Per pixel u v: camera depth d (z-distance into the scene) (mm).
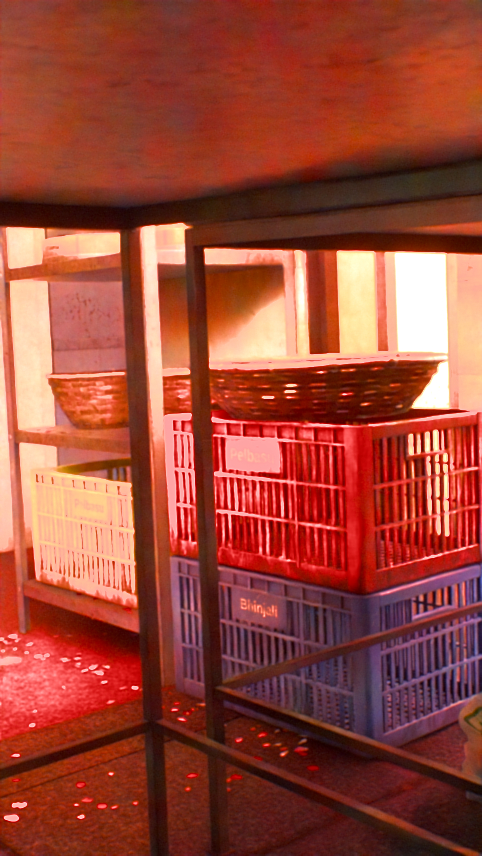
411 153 925
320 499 2375
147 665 1450
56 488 2760
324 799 1207
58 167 977
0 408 3778
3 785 1814
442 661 2161
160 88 625
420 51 543
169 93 641
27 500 3862
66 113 701
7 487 3809
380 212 1203
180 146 859
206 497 1499
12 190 1165
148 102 668
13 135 788
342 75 598
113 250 2519
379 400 1933
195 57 548
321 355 2333
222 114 716
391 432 1847
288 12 465
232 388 1962
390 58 558
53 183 1105
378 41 520
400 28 496
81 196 1244
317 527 1887
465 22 487
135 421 1421
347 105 691
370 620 1832
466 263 3633
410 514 1896
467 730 1605
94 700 2227
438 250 1794
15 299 3798
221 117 727
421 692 2161
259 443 1983
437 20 483
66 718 2129
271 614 2004
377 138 835
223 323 2708
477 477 2018
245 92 642
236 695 1486
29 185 1120
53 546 2661
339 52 542
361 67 578
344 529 1838
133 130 775
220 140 831
